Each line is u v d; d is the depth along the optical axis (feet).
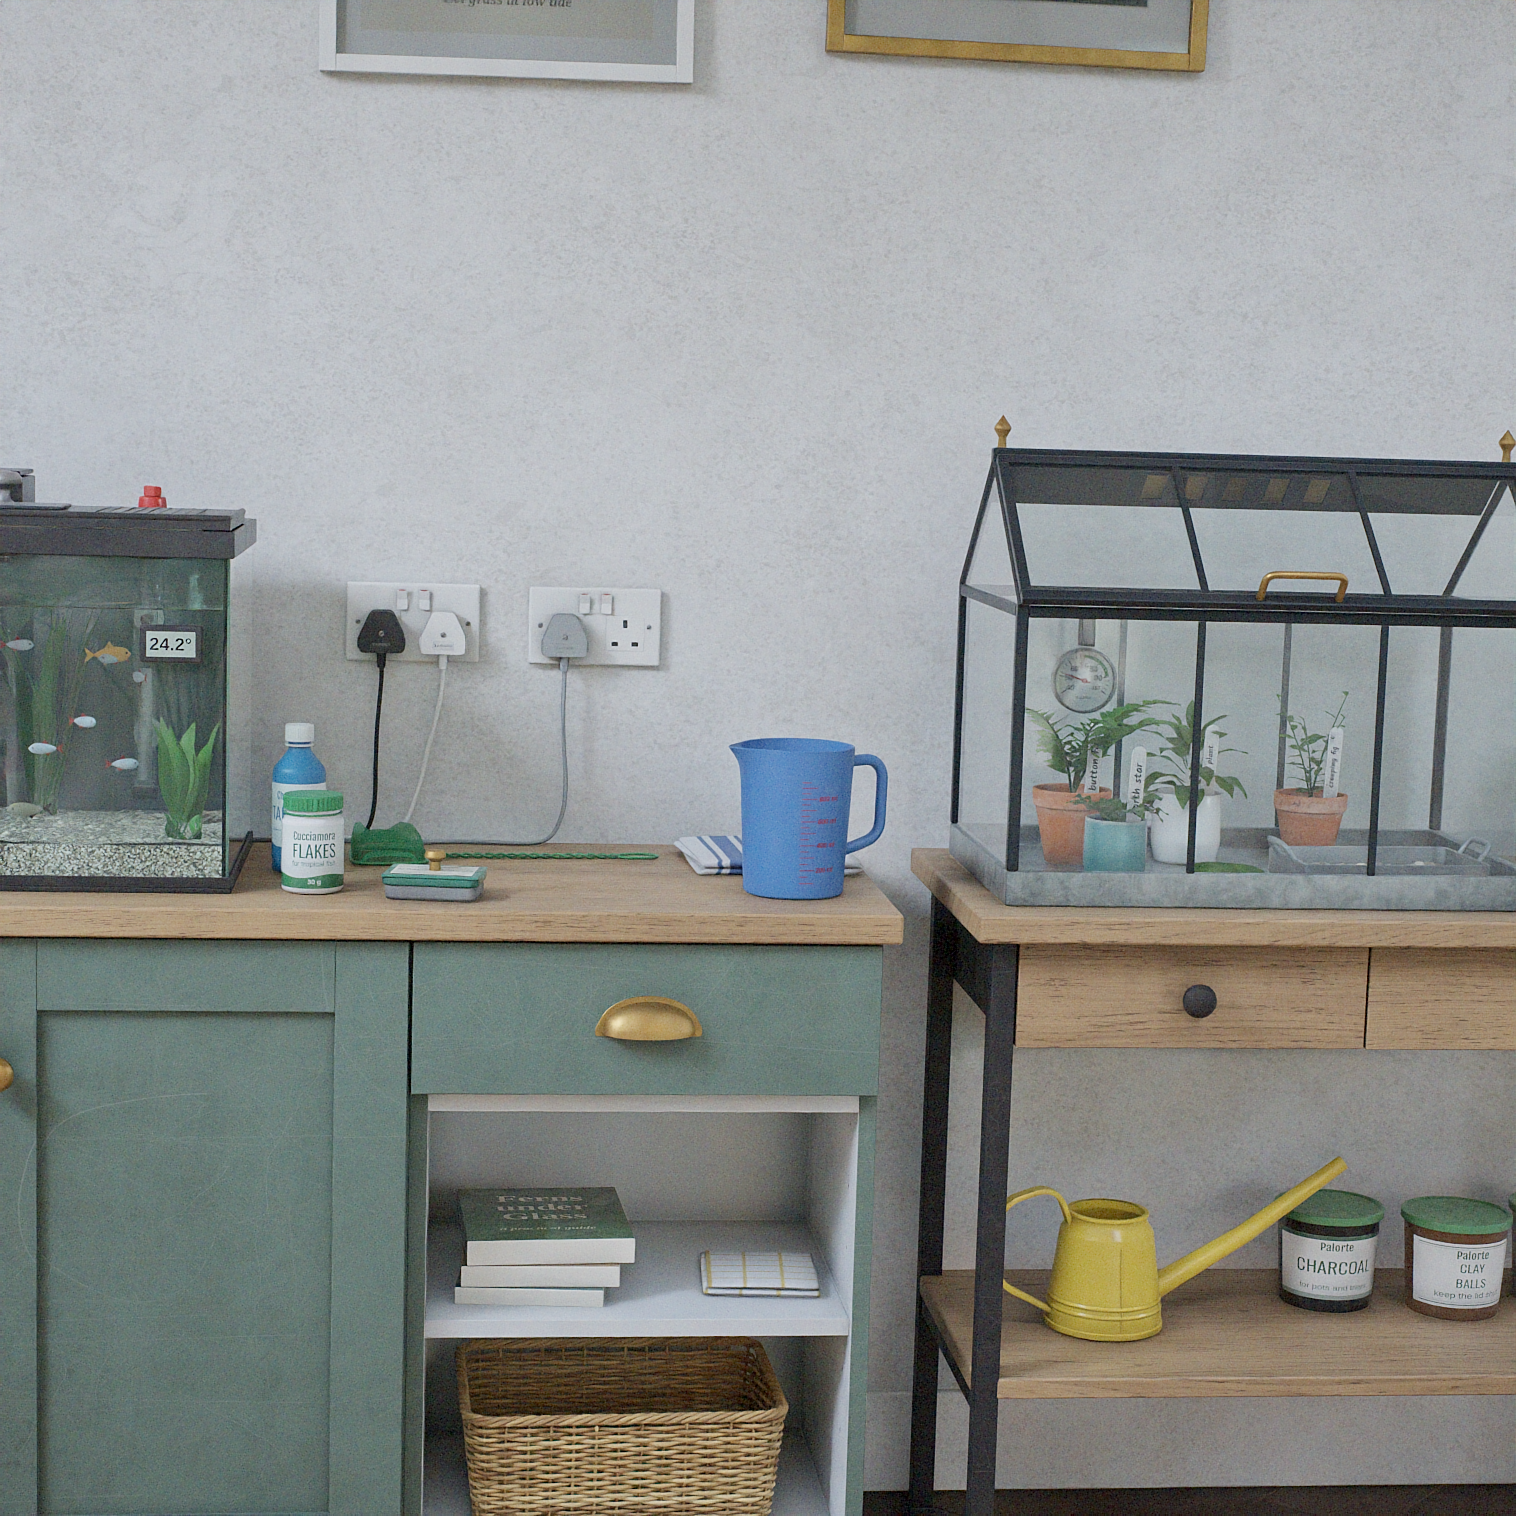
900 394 10.286
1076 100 10.220
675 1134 10.331
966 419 10.323
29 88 9.835
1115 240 10.298
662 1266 9.806
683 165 10.102
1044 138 10.225
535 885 9.353
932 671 10.426
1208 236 10.332
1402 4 10.300
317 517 10.122
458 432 10.137
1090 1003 9.211
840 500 10.312
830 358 10.243
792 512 10.299
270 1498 9.097
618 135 10.065
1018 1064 10.649
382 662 10.120
